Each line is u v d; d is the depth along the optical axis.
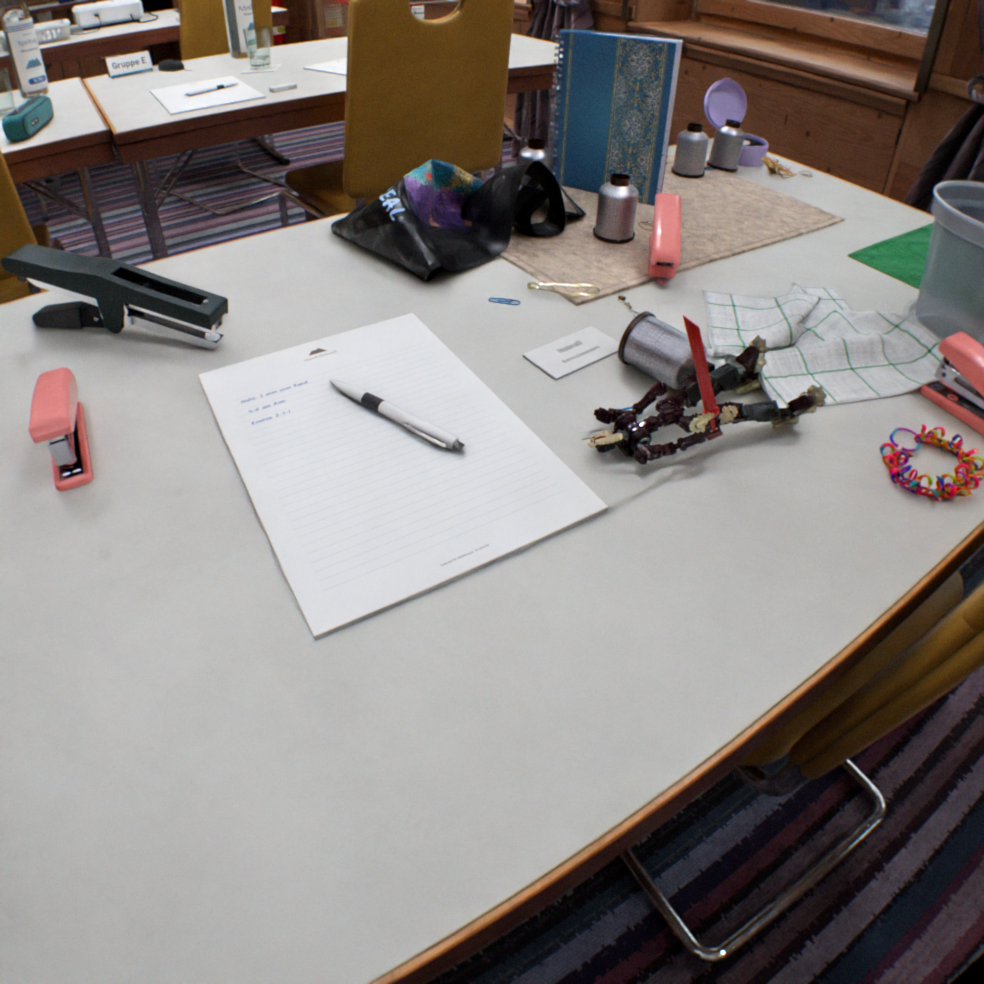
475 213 0.819
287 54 1.904
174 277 0.758
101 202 3.043
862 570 0.414
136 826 0.298
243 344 0.641
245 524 0.459
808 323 0.651
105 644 0.381
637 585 0.414
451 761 0.328
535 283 0.714
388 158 1.512
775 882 0.857
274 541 0.441
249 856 0.289
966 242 0.541
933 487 0.471
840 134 1.991
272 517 0.458
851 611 0.389
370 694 0.359
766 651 0.372
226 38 2.527
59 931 0.256
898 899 0.816
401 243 0.722
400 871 0.285
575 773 0.321
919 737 1.011
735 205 0.899
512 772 0.323
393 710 0.351
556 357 0.610
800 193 0.957
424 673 0.369
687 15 2.643
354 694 0.359
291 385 0.578
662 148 0.846
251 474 0.491
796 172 1.034
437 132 1.537
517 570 0.426
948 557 0.418
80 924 0.260
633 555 0.433
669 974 0.774
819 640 0.375
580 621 0.394
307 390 0.572
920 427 0.527
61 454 0.474
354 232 0.779
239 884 0.279
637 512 0.463
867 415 0.541
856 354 0.599
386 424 0.535
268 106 1.417
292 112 1.454
